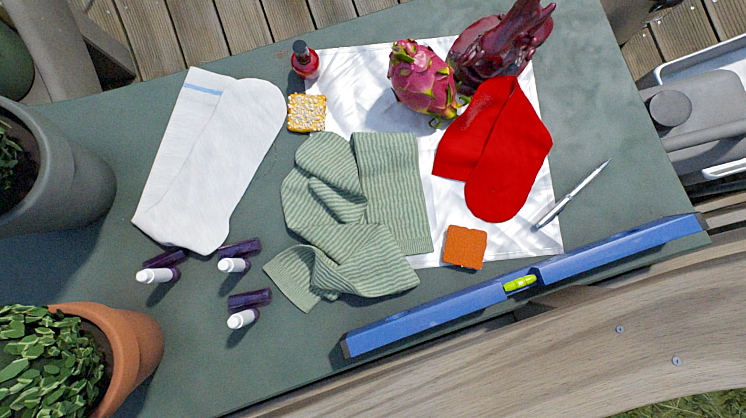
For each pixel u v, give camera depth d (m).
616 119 0.560
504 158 0.538
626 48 1.366
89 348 0.364
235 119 0.548
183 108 0.554
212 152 0.543
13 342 0.326
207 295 0.523
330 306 0.523
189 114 0.553
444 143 0.540
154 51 1.353
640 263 0.533
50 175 0.414
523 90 0.563
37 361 0.328
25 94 1.014
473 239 0.521
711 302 0.370
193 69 0.562
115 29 1.360
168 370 0.511
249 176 0.542
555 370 0.361
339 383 0.586
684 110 0.799
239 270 0.497
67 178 0.432
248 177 0.542
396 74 0.484
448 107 0.528
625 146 0.555
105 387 0.415
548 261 0.501
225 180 0.540
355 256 0.507
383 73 0.565
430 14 0.579
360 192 0.508
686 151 0.821
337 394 0.360
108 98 0.558
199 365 0.512
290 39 0.572
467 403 0.356
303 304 0.518
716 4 1.384
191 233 0.518
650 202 0.544
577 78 0.567
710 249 0.615
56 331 0.394
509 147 0.542
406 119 0.556
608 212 0.542
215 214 0.534
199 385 0.509
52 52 0.932
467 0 0.582
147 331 0.473
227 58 0.567
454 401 0.356
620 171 0.550
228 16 1.372
